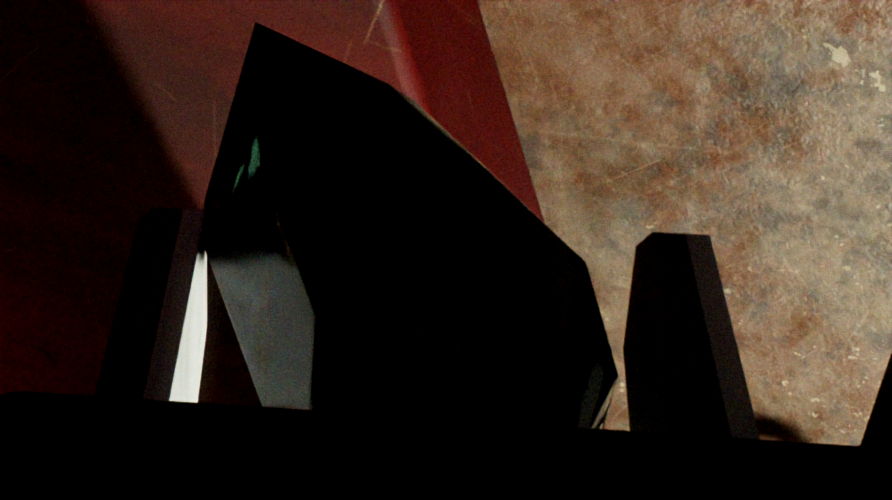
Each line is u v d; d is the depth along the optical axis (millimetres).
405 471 215
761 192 1557
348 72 287
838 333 1587
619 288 1663
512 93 1617
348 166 279
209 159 379
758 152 1541
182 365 260
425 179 283
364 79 287
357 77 287
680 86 1544
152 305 264
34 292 419
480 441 218
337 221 273
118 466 218
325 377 267
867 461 213
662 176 1591
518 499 211
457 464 216
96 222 401
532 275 284
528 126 1626
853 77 1474
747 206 1568
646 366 262
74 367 425
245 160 277
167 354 253
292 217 270
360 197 277
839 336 1588
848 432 1629
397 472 215
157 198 390
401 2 347
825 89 1489
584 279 292
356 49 351
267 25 357
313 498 213
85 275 410
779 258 1578
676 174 1584
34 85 390
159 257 274
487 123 370
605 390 283
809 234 1555
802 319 1596
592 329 287
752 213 1570
